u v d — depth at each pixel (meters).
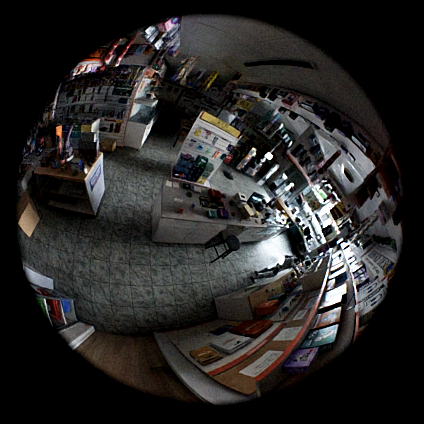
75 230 1.115
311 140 1.114
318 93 0.432
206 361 0.369
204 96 4.685
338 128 0.424
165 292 1.506
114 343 0.417
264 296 1.297
